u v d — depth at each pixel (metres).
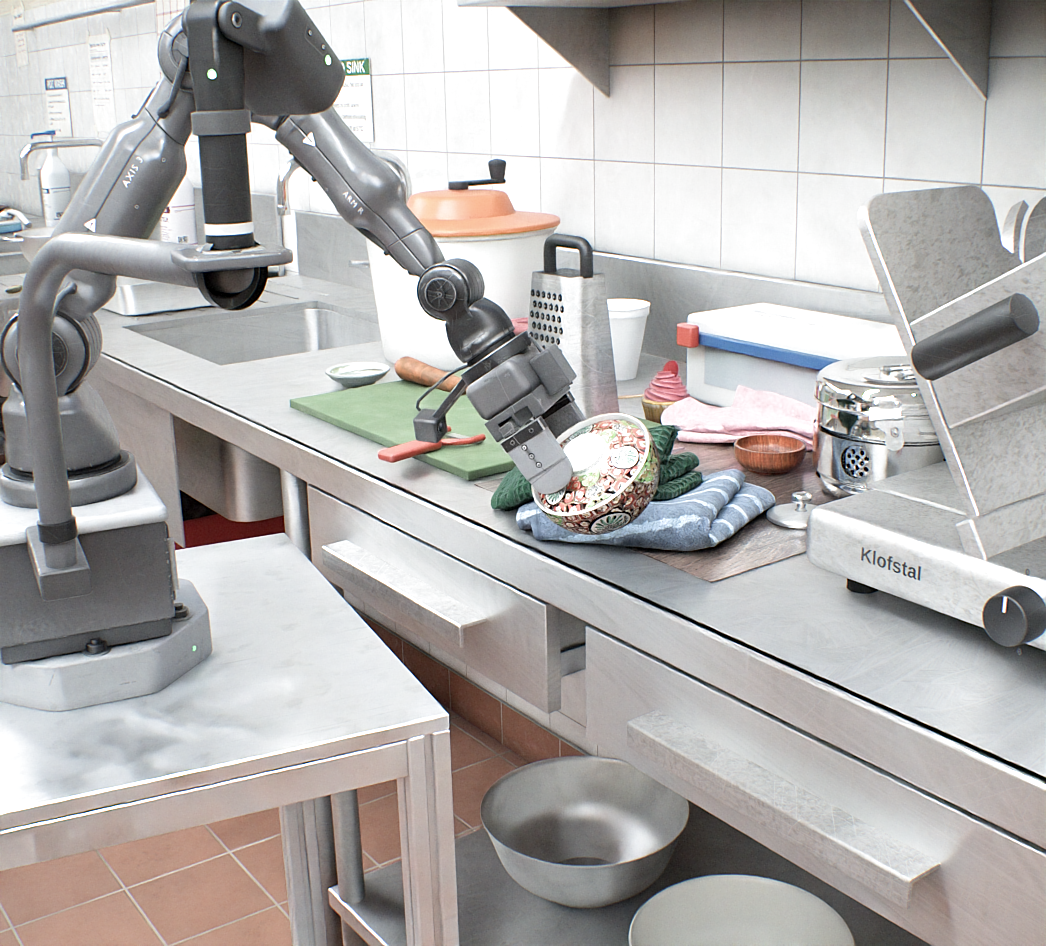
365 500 1.494
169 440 2.055
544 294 1.578
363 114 2.719
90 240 0.871
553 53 2.173
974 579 0.975
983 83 1.507
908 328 0.990
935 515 1.073
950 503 1.090
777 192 1.823
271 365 2.086
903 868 0.882
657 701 1.120
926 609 1.074
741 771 1.018
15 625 1.145
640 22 1.986
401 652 3.016
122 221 1.140
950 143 1.573
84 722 1.148
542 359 1.114
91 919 2.153
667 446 1.279
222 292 0.791
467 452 1.524
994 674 0.953
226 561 1.537
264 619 1.367
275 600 1.417
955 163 1.573
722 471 1.321
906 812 0.905
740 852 1.961
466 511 1.353
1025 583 0.941
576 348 1.556
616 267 2.119
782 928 1.687
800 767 0.987
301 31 0.749
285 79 0.761
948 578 0.995
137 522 1.165
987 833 0.848
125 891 2.231
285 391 1.905
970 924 0.873
